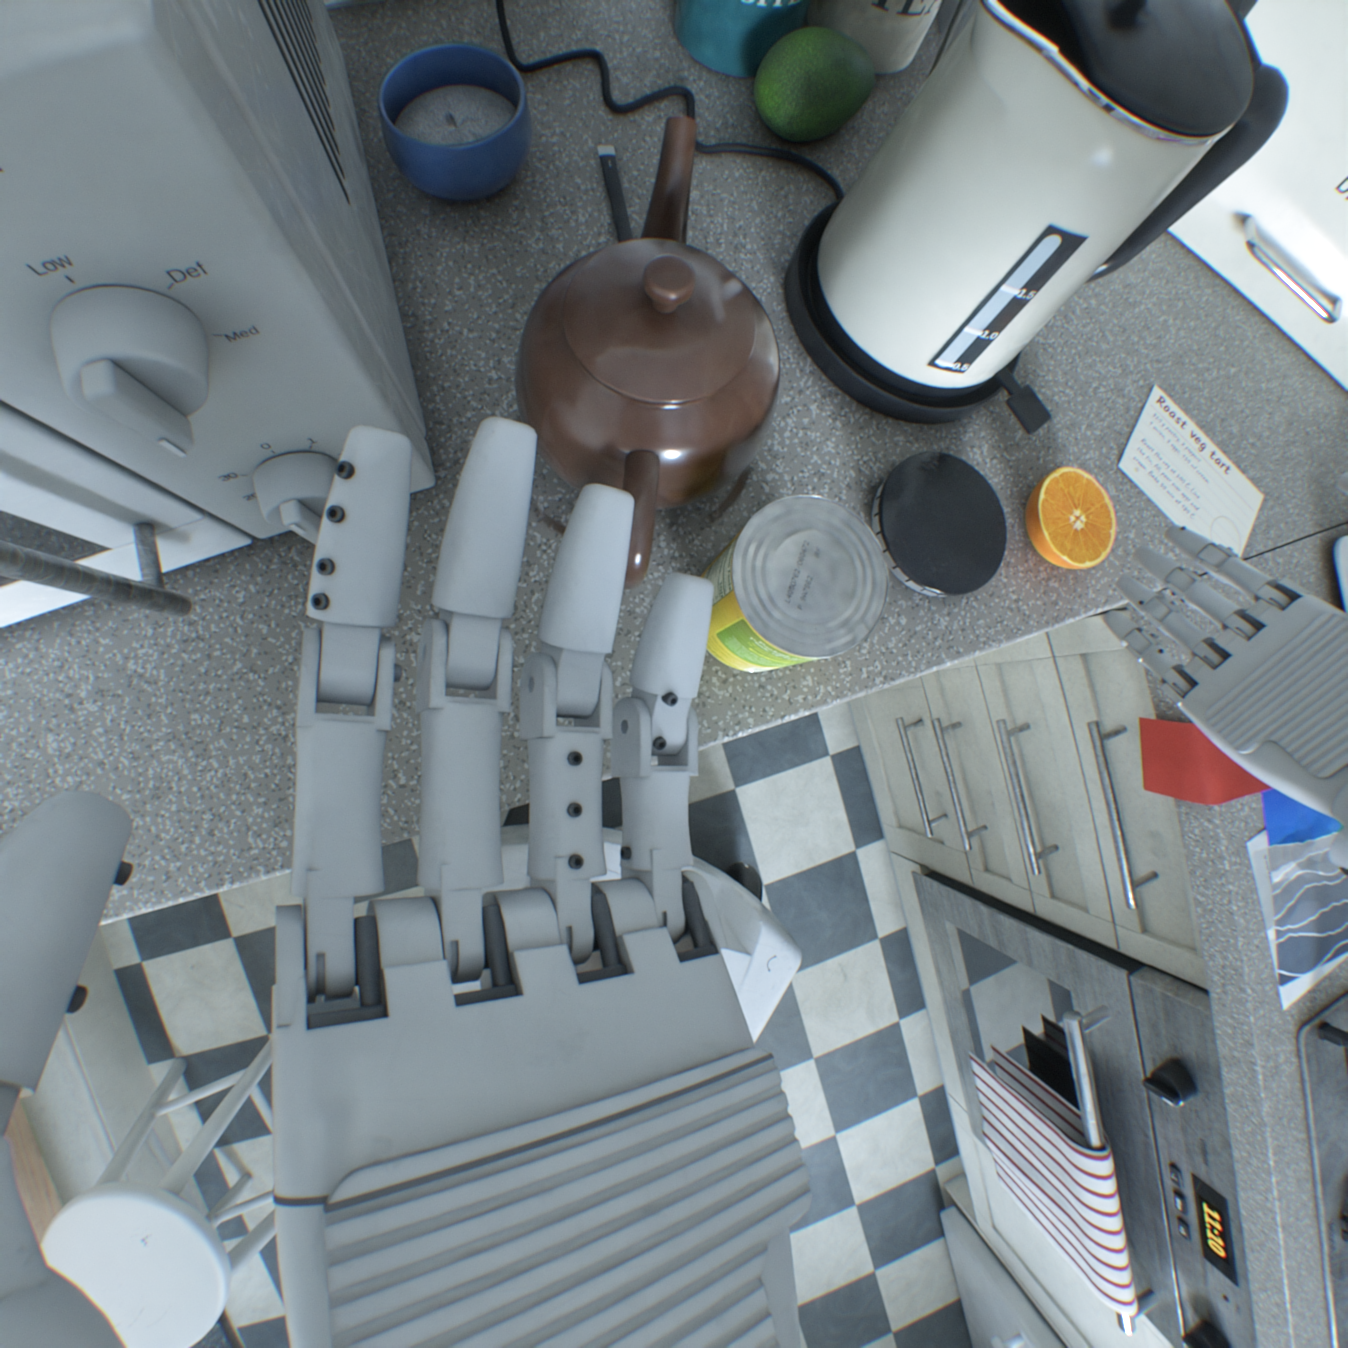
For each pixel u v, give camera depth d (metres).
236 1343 1.040
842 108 0.358
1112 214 0.224
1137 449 0.421
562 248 0.366
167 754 0.314
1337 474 0.461
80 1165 0.857
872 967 1.303
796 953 0.900
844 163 0.402
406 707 0.337
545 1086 0.077
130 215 0.114
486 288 0.358
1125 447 0.421
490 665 0.101
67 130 0.092
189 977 1.096
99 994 1.017
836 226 0.328
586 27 0.381
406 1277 0.055
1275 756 0.212
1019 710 0.695
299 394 0.205
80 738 0.307
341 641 0.086
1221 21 0.183
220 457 0.224
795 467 0.378
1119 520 0.415
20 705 0.302
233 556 0.327
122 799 0.308
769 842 1.287
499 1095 0.073
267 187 0.133
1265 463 0.446
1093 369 0.422
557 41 0.377
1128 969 0.585
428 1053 0.073
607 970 0.096
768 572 0.266
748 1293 0.071
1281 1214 0.407
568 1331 0.058
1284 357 0.460
